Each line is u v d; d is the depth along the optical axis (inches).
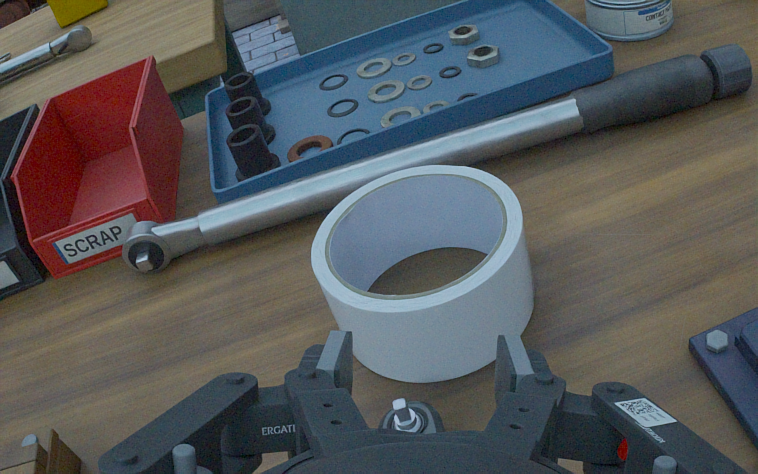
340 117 21.11
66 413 14.72
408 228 15.45
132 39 32.97
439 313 11.92
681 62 16.98
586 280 14.10
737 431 10.65
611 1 20.30
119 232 18.25
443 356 12.62
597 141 17.46
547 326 13.47
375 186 14.72
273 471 5.35
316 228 17.57
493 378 12.87
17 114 21.82
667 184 15.62
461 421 12.33
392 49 23.81
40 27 41.28
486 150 17.16
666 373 11.93
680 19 21.29
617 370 12.28
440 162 17.14
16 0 126.07
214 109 23.38
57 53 34.10
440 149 17.08
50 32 39.39
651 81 16.78
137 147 18.01
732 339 11.68
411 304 11.94
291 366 14.31
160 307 16.75
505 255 12.26
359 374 13.73
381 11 38.49
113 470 5.07
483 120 19.13
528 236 15.49
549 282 14.32
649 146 16.81
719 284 13.08
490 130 17.09
